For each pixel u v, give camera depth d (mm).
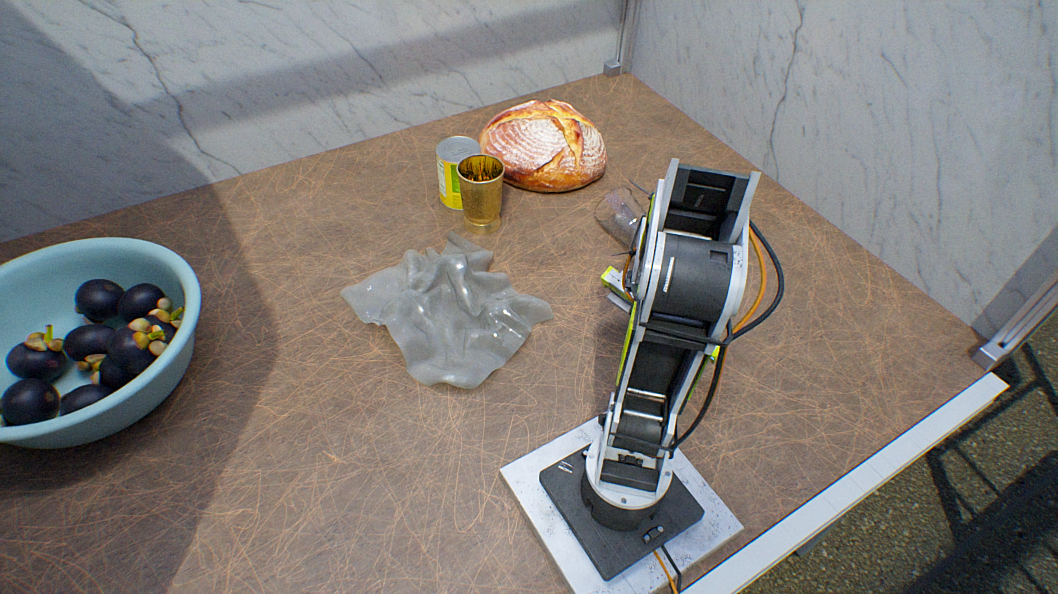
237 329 918
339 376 872
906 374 921
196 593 678
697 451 821
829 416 866
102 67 930
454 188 1084
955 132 902
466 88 1296
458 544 726
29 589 673
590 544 700
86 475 760
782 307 998
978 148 883
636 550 698
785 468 810
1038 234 858
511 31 1265
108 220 1059
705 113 1315
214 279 981
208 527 725
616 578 691
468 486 774
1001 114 843
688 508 733
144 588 679
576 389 876
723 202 492
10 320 856
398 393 858
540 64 1357
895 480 1679
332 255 1028
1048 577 1526
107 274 905
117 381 792
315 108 1149
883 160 1013
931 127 928
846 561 1528
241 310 942
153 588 679
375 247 1045
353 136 1229
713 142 1298
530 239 1076
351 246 1044
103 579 683
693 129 1327
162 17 930
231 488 758
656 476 662
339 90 1152
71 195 1023
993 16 809
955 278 982
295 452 793
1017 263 895
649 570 699
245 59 1030
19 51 866
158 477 763
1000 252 910
